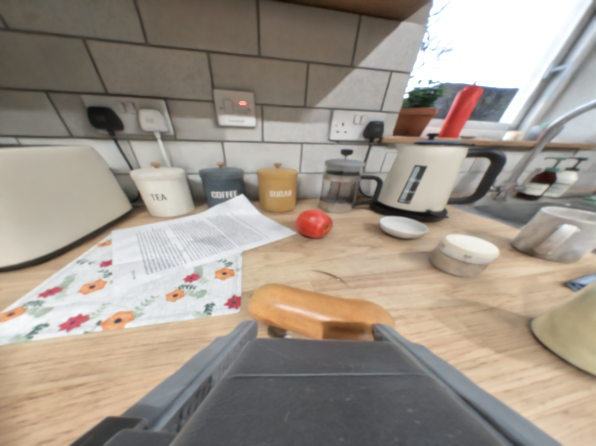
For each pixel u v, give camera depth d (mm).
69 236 298
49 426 122
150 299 217
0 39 317
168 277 251
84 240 323
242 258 297
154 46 358
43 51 334
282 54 395
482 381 151
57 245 282
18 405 131
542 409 136
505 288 250
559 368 162
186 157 477
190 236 354
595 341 148
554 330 170
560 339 165
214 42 366
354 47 414
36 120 385
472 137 671
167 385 64
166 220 421
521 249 336
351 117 485
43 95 366
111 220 381
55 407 130
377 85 461
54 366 153
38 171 263
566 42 670
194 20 345
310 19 372
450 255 264
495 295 238
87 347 167
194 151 472
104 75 365
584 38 654
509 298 234
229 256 299
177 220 422
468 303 225
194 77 391
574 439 123
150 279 244
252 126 456
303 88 437
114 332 181
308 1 352
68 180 302
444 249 272
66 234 294
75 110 387
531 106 791
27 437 117
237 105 425
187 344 172
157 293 225
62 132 403
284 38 381
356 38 405
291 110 459
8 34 316
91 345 169
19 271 256
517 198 668
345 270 276
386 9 367
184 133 446
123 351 165
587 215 310
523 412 134
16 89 358
